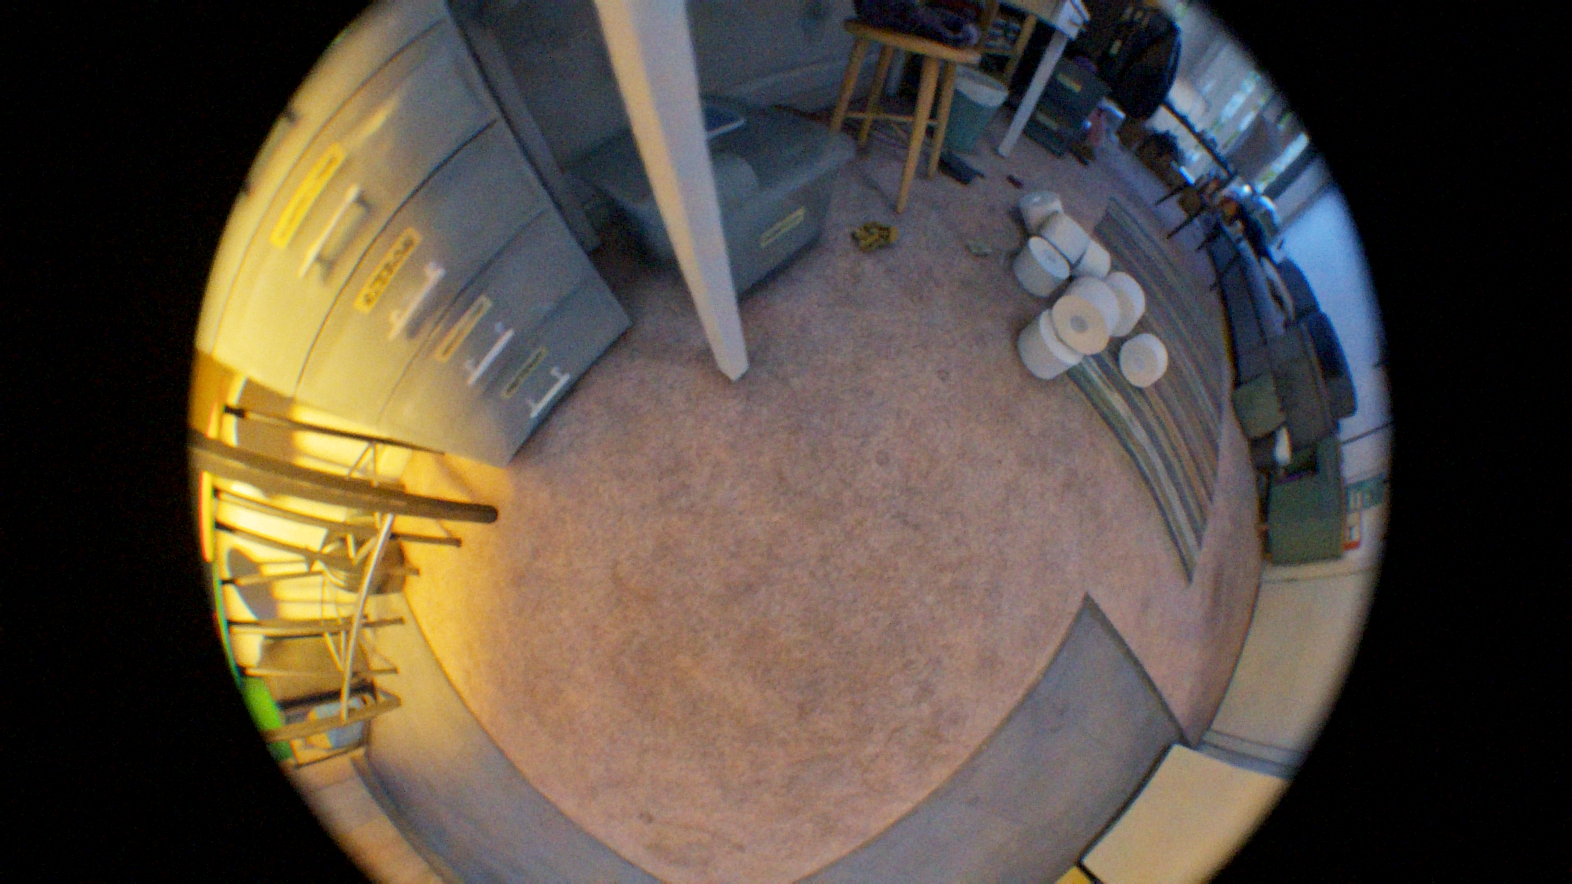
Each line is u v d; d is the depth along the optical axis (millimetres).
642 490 573
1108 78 505
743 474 584
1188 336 741
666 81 131
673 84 136
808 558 554
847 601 538
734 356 538
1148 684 452
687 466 585
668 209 252
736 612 530
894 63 792
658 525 560
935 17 272
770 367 631
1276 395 417
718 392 617
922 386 630
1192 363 708
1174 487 590
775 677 504
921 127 510
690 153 198
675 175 207
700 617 526
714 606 531
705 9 350
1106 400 640
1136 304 458
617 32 86
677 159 195
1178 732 368
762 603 535
